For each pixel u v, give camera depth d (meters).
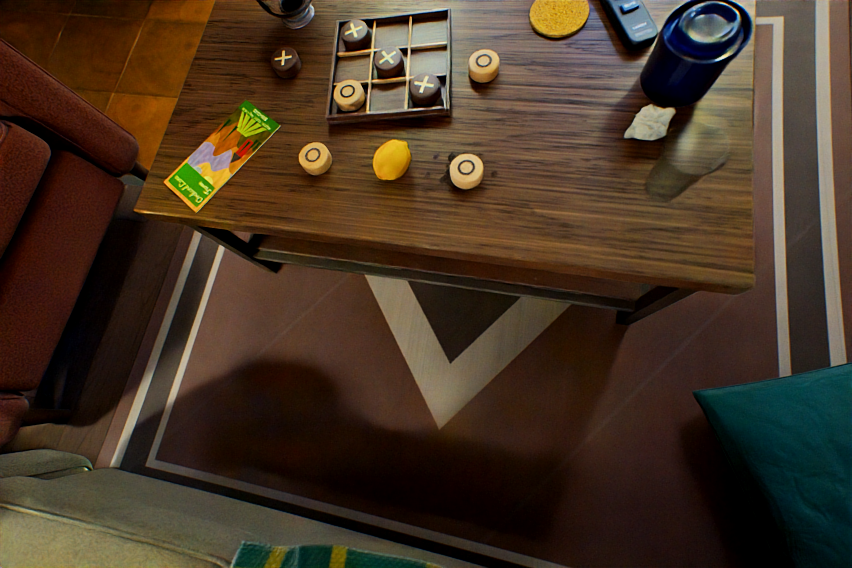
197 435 1.001
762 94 1.034
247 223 0.661
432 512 0.879
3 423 0.876
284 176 0.676
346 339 1.013
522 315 0.967
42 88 0.857
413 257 0.898
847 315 0.872
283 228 0.649
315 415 0.972
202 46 0.786
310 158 0.651
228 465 0.969
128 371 1.082
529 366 0.933
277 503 0.930
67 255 0.960
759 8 1.102
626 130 0.599
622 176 0.590
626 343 0.917
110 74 1.399
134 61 1.401
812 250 0.916
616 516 0.829
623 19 0.642
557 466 0.869
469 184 0.604
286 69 0.714
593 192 0.590
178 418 1.020
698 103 0.605
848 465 0.690
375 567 0.493
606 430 0.874
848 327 0.865
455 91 0.673
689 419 0.858
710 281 0.534
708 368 0.879
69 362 1.115
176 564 0.535
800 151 0.981
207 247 1.147
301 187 0.665
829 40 1.048
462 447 0.906
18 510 0.592
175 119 0.745
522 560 0.831
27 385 0.924
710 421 0.799
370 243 0.634
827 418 0.718
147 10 1.460
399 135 0.665
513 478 0.874
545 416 0.899
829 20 1.063
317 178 0.665
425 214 0.619
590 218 0.580
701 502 0.816
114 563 0.540
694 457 0.838
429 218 0.616
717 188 0.566
